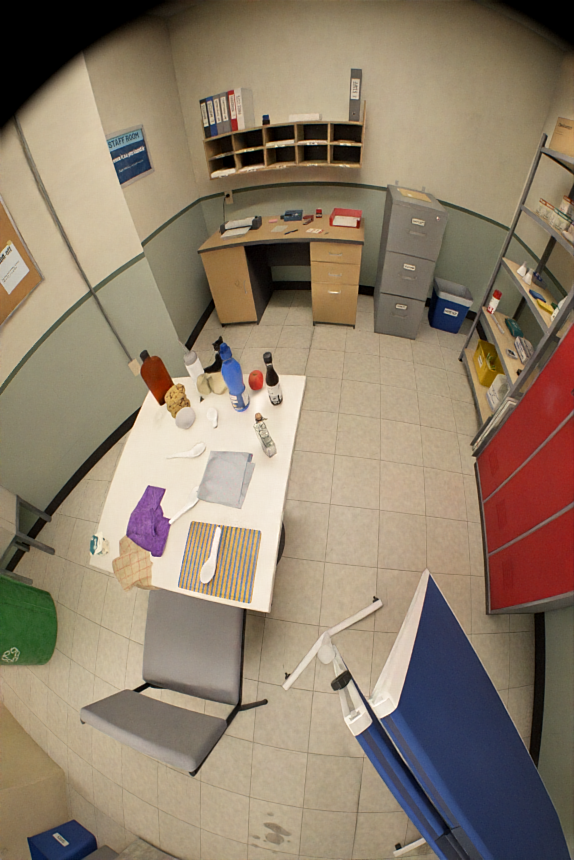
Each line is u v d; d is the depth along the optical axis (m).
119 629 1.248
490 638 1.303
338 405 1.784
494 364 1.845
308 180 1.362
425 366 1.962
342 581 1.405
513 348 1.390
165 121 0.616
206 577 0.652
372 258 1.956
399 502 1.559
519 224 1.202
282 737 1.133
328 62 0.510
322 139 1.053
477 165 1.001
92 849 0.626
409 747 0.154
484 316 1.515
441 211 1.094
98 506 1.502
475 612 1.354
